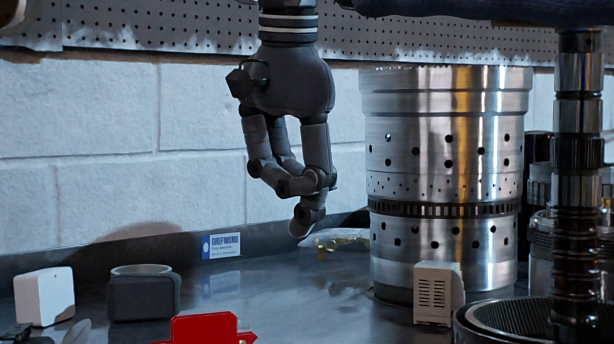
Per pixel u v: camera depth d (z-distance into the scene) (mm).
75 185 1583
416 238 1408
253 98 939
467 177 1381
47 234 1553
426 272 1293
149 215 1688
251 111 954
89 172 1599
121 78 1632
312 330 1282
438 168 1380
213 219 1788
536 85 2525
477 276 1405
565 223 898
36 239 1541
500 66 1370
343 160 2028
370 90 1432
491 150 1388
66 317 1359
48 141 1543
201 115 1755
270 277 1668
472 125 1374
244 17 1773
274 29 909
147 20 1625
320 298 1489
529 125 2515
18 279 1321
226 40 1747
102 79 1605
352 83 2034
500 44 2349
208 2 1713
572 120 884
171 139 1711
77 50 1571
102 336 1262
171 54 1700
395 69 1385
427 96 1369
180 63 1714
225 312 1031
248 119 954
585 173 888
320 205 942
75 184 1583
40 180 1539
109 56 1613
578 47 880
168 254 1706
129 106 1645
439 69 1356
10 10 1457
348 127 2033
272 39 911
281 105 920
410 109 1381
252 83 894
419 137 1384
